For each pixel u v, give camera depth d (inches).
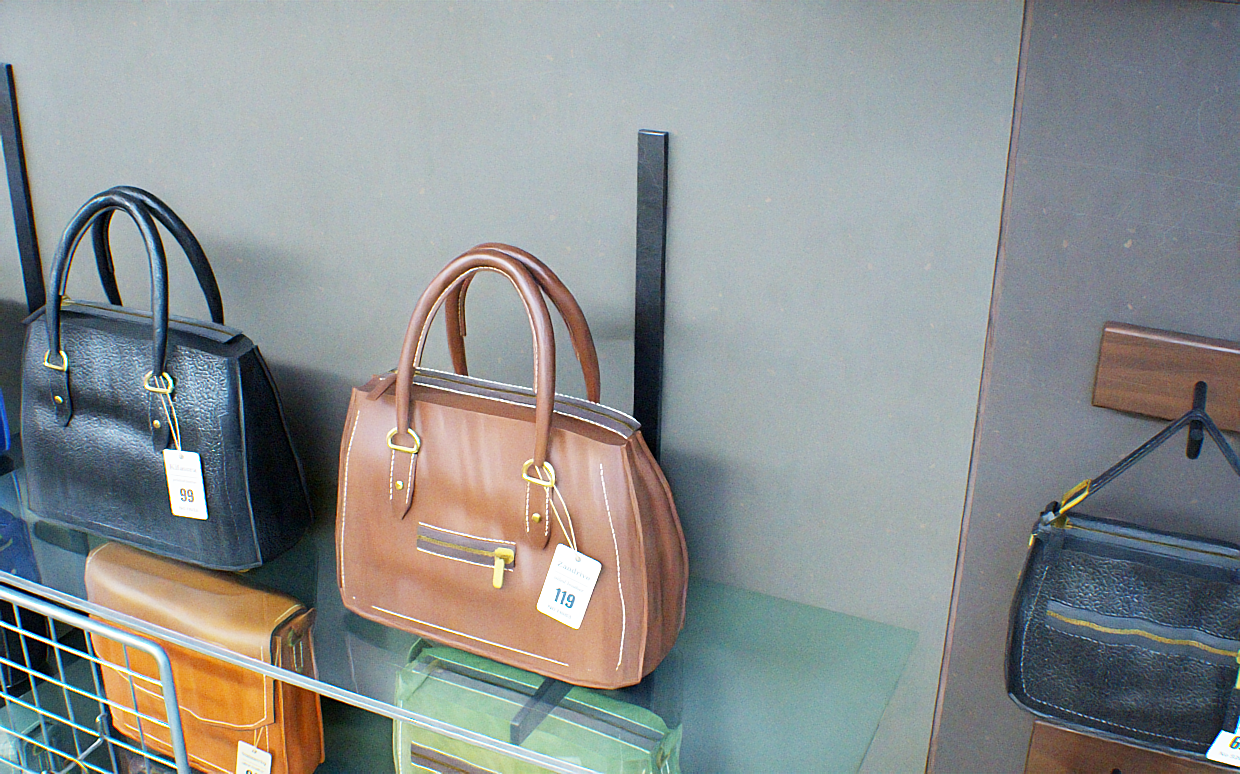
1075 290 36.01
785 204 38.69
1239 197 33.25
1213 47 32.18
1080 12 33.25
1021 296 36.72
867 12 35.59
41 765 56.57
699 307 41.14
